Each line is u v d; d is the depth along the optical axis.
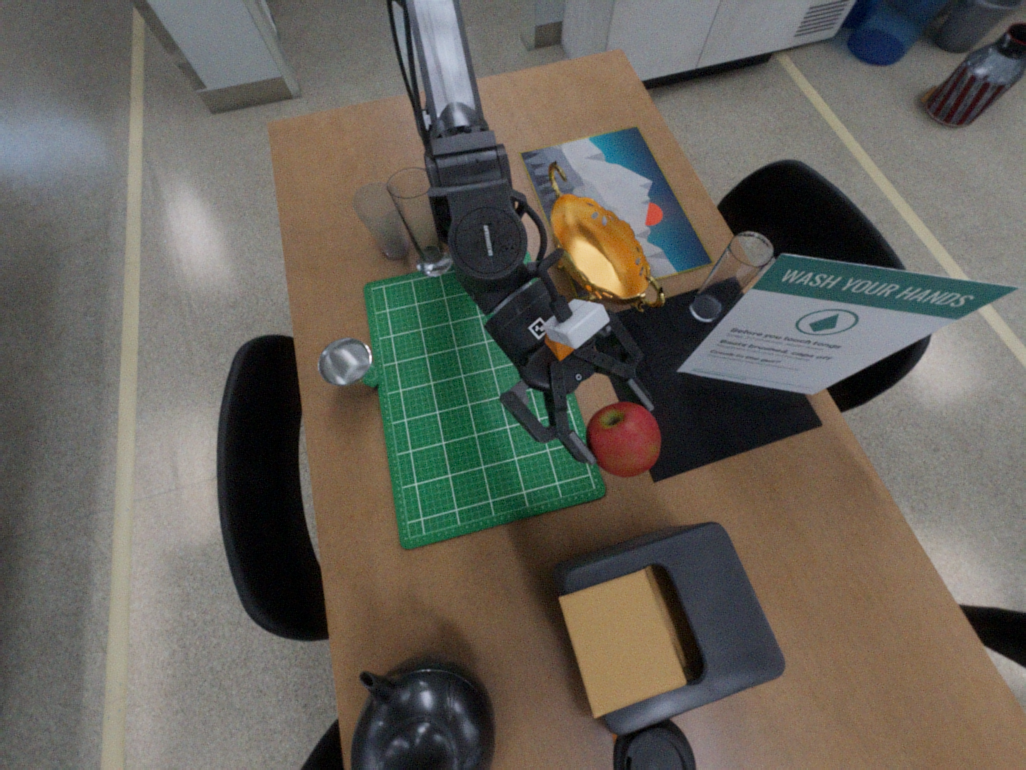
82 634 1.208
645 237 0.786
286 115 1.958
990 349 1.502
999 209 1.725
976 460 1.363
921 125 1.898
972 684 0.535
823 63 2.053
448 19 0.388
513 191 0.366
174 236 1.712
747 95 1.980
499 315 0.374
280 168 0.857
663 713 0.403
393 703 0.425
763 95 1.978
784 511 0.610
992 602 1.218
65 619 1.222
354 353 0.661
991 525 1.292
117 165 1.853
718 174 1.808
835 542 0.595
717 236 0.787
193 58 1.761
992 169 1.801
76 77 2.059
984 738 0.515
